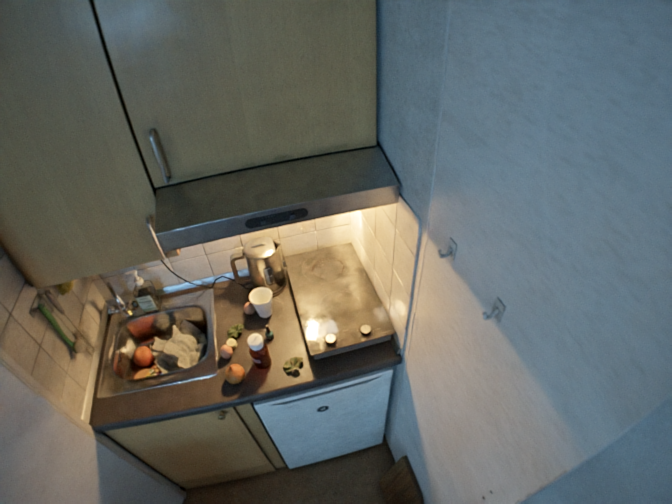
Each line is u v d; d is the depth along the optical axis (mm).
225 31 668
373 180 879
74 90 643
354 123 887
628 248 315
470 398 752
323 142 900
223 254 1448
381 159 920
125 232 899
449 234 706
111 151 755
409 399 1228
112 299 1424
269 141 859
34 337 892
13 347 789
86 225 849
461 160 598
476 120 525
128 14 588
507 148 473
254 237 1437
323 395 1236
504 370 599
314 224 1478
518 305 528
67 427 909
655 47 230
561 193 394
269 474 1690
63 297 1102
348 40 748
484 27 439
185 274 1458
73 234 852
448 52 542
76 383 1049
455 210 661
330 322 1231
